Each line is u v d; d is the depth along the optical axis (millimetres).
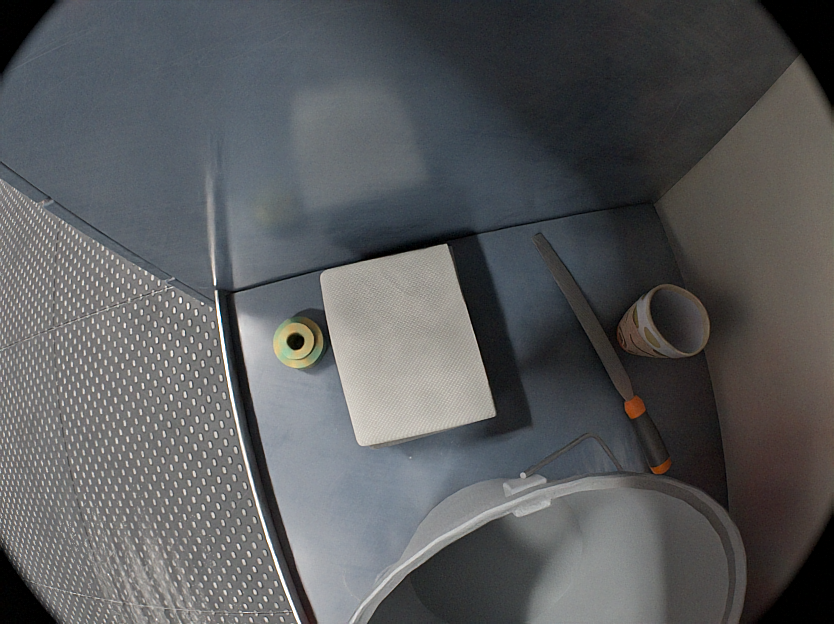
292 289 490
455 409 377
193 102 190
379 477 441
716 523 197
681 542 240
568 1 171
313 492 437
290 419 456
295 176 297
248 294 489
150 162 223
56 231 724
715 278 446
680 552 244
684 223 486
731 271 411
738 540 182
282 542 423
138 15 119
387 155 302
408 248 504
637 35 198
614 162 383
